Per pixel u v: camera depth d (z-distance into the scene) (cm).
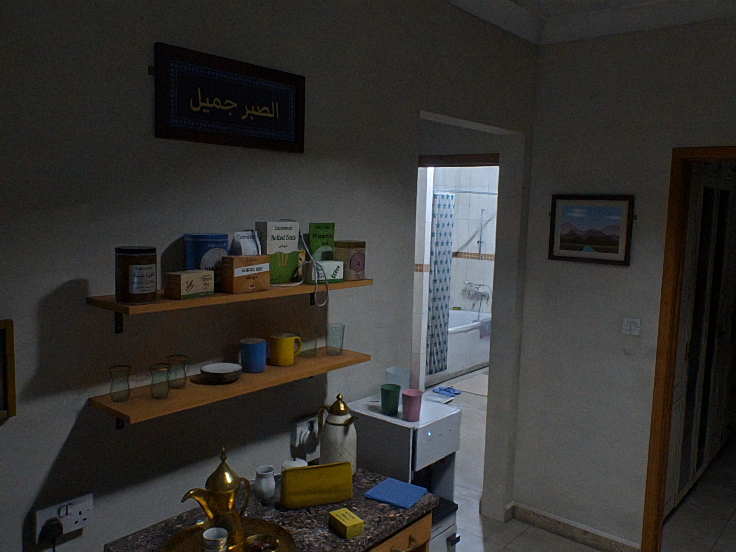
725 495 421.9
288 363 212.0
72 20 160.8
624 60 326.3
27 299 158.6
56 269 163.4
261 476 206.5
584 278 346.8
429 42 277.3
